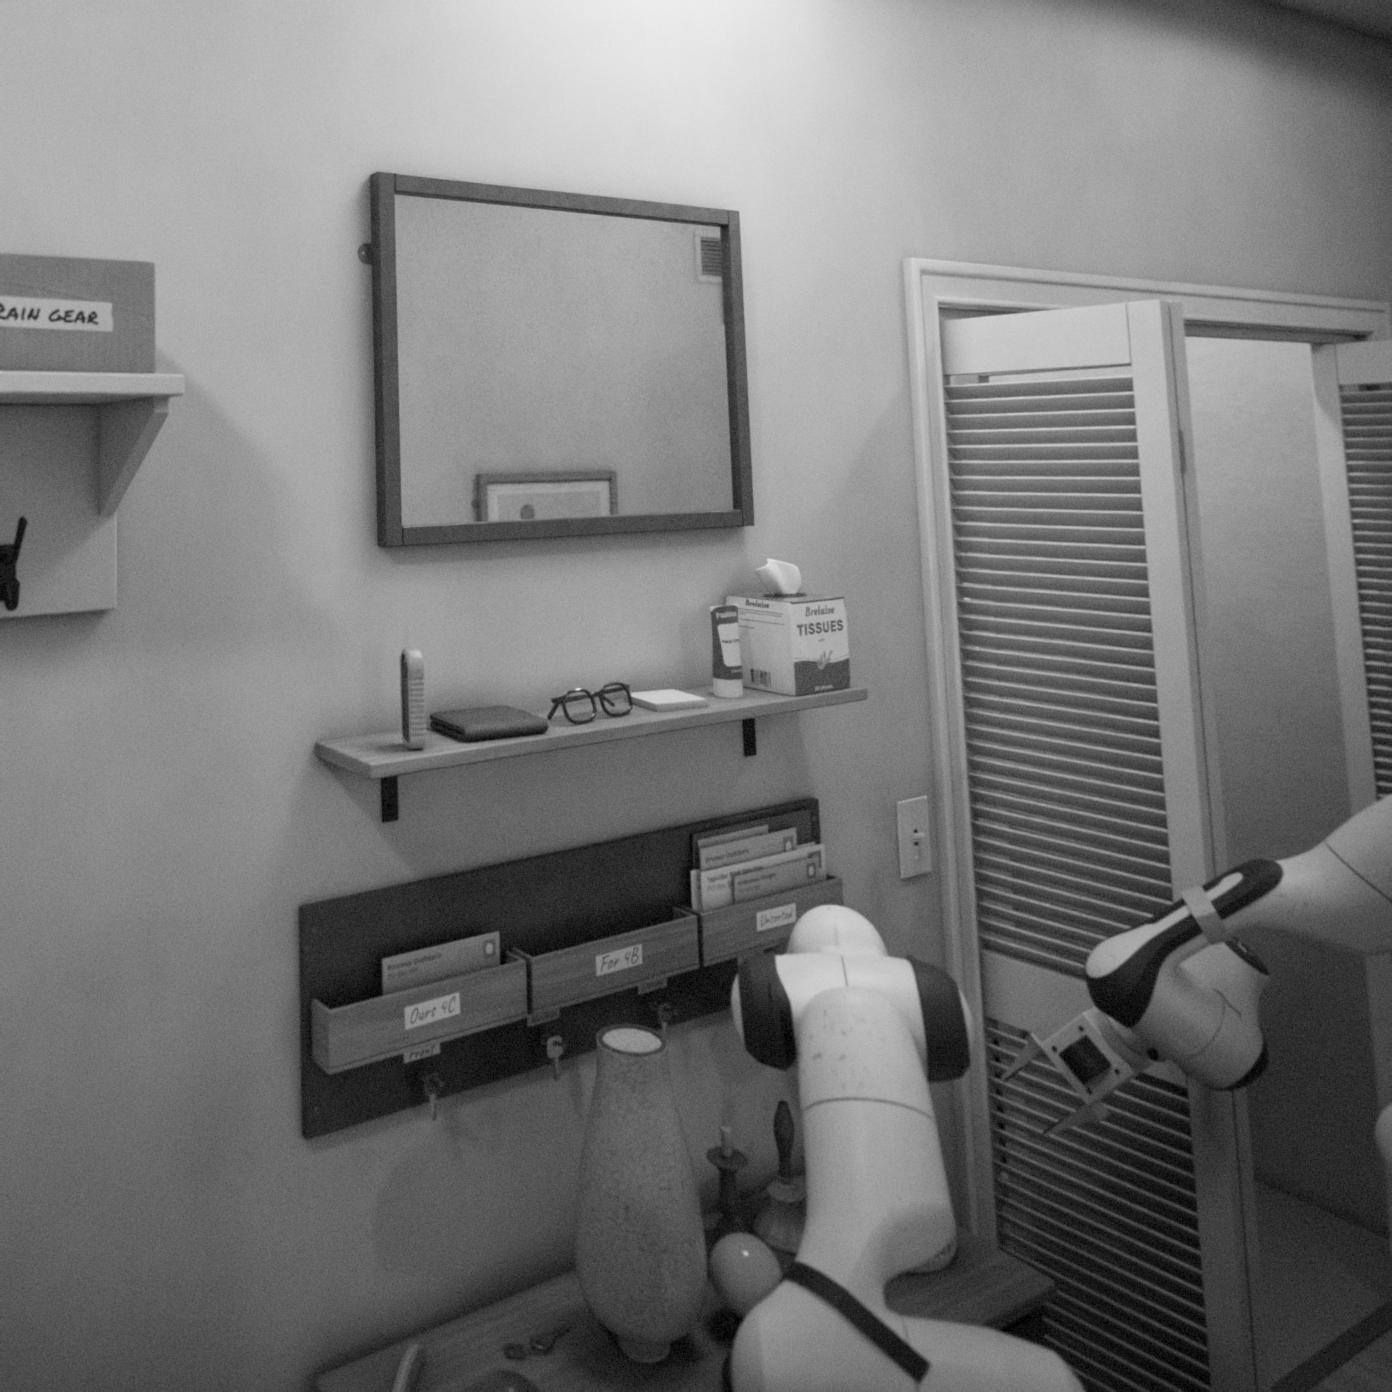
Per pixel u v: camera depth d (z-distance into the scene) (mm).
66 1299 1252
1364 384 2736
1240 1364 1663
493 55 1659
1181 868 1744
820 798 1823
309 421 1476
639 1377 1340
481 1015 1453
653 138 1784
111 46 1399
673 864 1664
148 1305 1290
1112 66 2373
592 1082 1583
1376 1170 2811
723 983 1687
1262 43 2660
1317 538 2949
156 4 1430
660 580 1714
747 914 1665
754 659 1708
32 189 1340
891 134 2040
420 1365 1357
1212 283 2474
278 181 1485
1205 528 3159
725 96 1862
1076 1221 1853
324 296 1501
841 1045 1102
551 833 1588
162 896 1337
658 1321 1323
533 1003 1490
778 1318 975
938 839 1937
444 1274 1458
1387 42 2948
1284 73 2694
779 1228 1560
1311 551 2958
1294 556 2988
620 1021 1598
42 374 1113
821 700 1666
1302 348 2988
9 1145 1239
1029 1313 1473
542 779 1589
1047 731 1912
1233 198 2543
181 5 1445
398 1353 1381
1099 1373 1878
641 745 1672
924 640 1965
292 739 1427
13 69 1342
